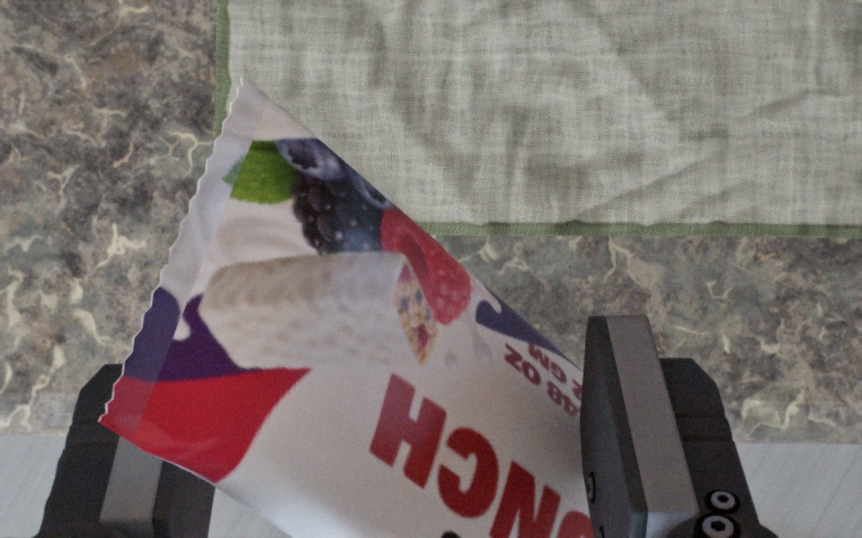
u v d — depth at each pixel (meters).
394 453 0.159
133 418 0.143
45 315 0.486
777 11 0.493
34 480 1.391
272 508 0.152
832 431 0.499
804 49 0.493
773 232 0.493
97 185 0.486
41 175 0.486
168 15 0.487
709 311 0.493
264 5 0.487
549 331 0.491
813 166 0.494
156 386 0.145
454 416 0.167
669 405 0.158
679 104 0.492
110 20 0.486
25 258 0.485
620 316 0.172
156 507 0.144
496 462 0.170
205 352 0.148
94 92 0.486
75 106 0.486
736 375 0.493
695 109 0.492
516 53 0.490
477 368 0.172
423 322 0.167
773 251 0.494
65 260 0.486
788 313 0.494
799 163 0.493
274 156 0.161
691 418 0.162
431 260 0.171
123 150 0.486
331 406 0.154
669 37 0.491
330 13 0.488
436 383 0.166
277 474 0.149
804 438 0.502
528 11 0.490
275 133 0.163
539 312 0.491
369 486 0.156
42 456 1.392
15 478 1.391
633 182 0.491
